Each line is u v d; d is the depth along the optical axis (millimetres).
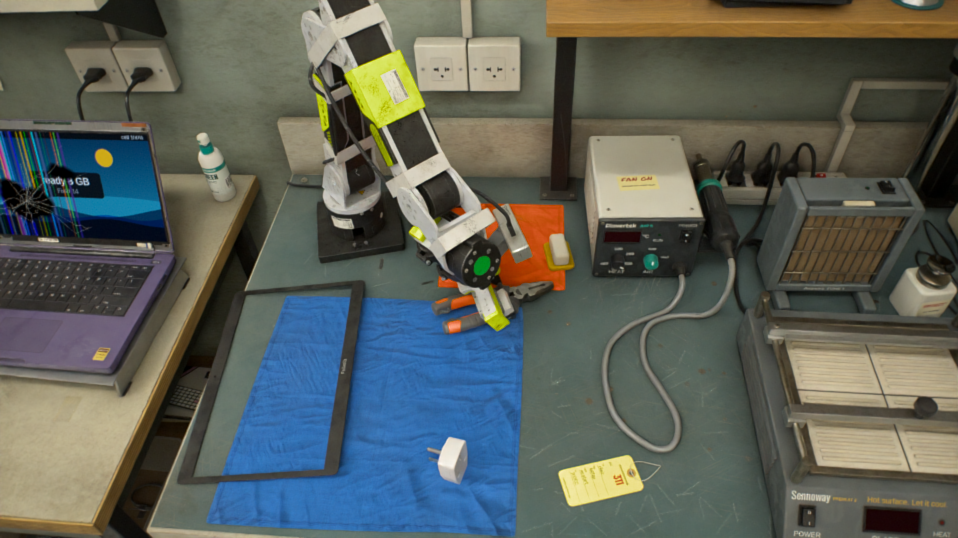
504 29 1076
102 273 1067
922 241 1085
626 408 900
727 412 888
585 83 1134
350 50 790
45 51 1171
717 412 889
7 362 956
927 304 939
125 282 1051
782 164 1180
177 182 1318
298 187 1257
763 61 1078
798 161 1173
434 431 888
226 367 977
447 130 1187
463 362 963
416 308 1037
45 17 1123
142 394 975
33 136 1034
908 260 1058
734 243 973
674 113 1161
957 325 873
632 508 805
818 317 899
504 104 1176
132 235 1083
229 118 1244
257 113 1231
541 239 1128
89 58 1140
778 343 828
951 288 930
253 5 1080
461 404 915
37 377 951
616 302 1028
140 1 1031
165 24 1116
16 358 957
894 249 925
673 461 844
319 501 828
